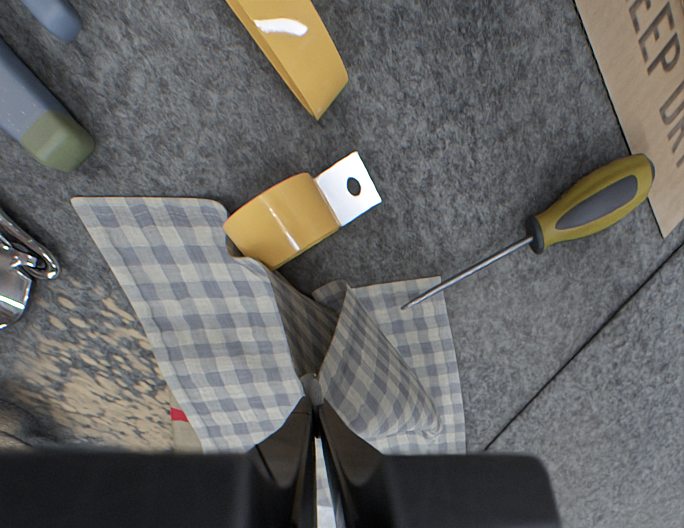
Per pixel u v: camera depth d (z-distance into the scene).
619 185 0.252
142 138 0.200
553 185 0.269
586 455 0.438
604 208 0.257
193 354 0.251
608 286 0.327
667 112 0.261
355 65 0.207
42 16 0.158
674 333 0.372
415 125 0.229
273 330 0.267
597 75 0.240
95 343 0.246
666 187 0.289
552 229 0.263
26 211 0.204
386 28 0.203
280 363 0.271
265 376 0.268
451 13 0.206
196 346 0.251
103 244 0.219
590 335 0.351
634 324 0.352
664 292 0.342
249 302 0.255
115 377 0.261
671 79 0.250
